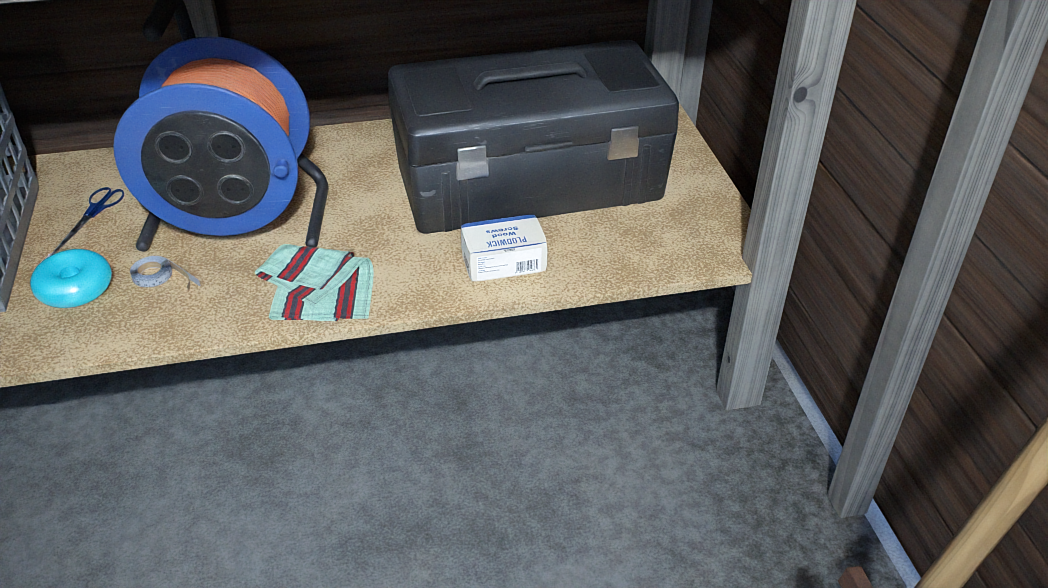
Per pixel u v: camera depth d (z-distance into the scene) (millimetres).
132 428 1530
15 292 1349
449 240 1448
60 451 1494
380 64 1714
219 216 1367
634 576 1338
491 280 1379
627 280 1382
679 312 1749
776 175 1282
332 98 1735
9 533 1381
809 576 1341
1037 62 960
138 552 1359
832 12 1144
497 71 1428
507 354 1664
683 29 1672
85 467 1471
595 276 1388
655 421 1552
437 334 1700
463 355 1661
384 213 1497
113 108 1660
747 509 1425
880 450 1327
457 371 1632
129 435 1519
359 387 1602
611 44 1538
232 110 1271
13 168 1580
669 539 1384
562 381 1617
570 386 1608
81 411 1556
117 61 1610
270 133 1295
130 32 1584
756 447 1514
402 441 1516
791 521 1410
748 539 1386
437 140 1354
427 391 1597
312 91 1718
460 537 1383
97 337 1283
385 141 1653
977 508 832
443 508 1421
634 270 1399
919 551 1298
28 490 1438
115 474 1462
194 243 1436
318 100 1732
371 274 1382
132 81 1637
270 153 1315
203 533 1384
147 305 1332
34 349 1265
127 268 1391
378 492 1441
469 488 1449
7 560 1347
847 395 1436
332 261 1390
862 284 1351
